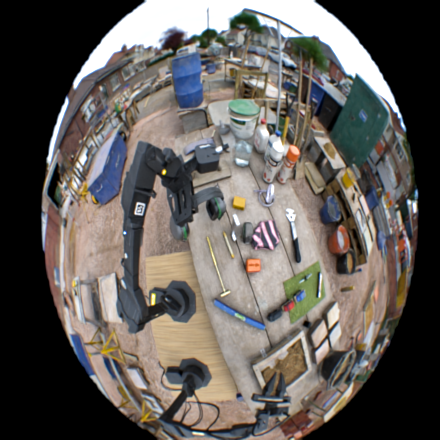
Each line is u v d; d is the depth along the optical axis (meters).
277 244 0.560
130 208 0.153
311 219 1.514
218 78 3.491
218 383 0.404
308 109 1.036
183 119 1.699
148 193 0.167
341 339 0.817
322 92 2.058
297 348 0.363
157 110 2.555
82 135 2.642
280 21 0.284
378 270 1.106
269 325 0.442
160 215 1.458
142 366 0.694
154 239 1.345
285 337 0.415
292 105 0.969
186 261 0.667
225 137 0.827
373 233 0.922
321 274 0.514
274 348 0.387
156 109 2.593
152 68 3.824
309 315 0.445
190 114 1.687
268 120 1.399
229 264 0.539
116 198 1.523
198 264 0.533
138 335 0.878
